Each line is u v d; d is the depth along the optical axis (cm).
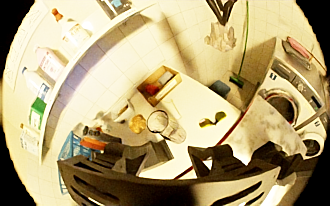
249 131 26.5
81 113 51.2
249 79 116.1
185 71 88.5
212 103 41.4
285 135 15.5
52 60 17.3
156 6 38.7
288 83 25.9
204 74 110.3
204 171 7.9
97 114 60.6
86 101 50.1
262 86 53.6
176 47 66.8
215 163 5.4
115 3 19.2
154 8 39.2
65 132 46.7
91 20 25.9
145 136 46.6
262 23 38.4
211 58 99.7
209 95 44.1
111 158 5.6
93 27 29.2
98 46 37.7
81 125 55.2
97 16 26.4
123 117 53.7
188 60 82.0
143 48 54.1
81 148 37.8
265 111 25.9
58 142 43.6
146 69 64.9
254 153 20.8
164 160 30.7
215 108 39.6
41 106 18.8
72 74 35.6
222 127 34.2
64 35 14.8
